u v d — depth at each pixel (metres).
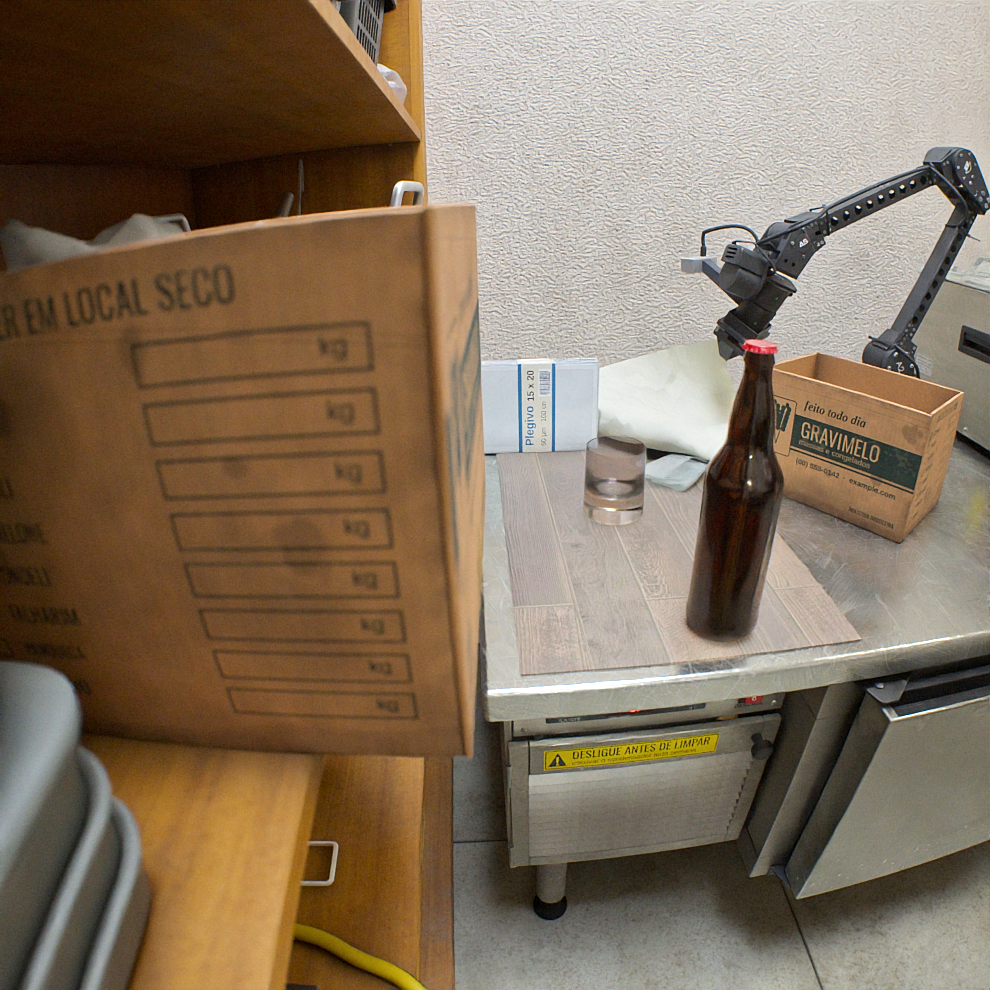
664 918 0.972
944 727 0.580
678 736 0.714
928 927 0.861
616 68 1.079
